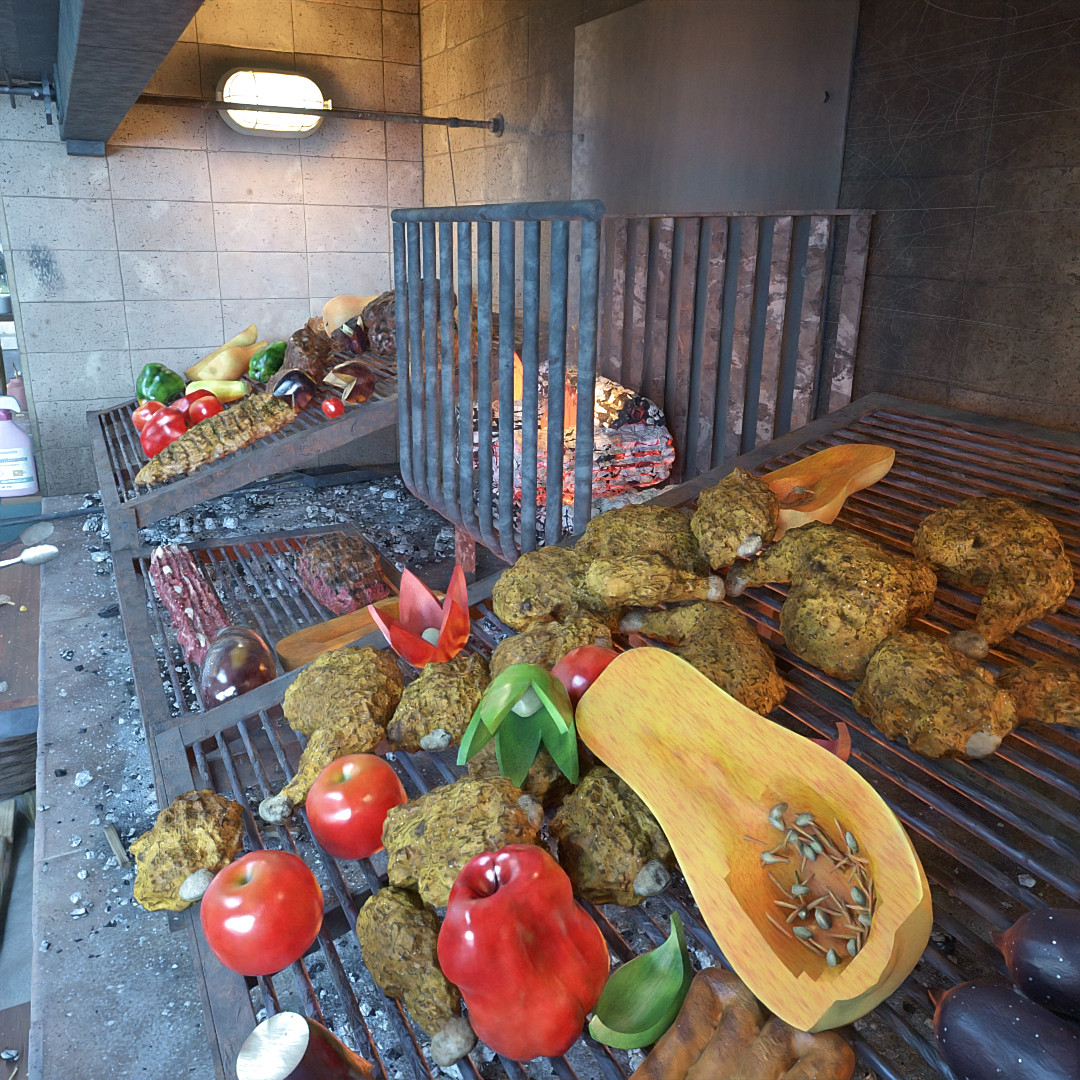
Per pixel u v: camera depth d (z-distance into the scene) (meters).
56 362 2.293
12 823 2.272
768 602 0.801
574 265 1.873
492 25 2.083
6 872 2.181
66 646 1.526
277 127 2.297
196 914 0.630
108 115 1.652
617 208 1.706
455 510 1.491
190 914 0.632
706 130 1.452
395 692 0.779
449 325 1.399
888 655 0.621
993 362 1.063
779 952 0.459
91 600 1.717
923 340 1.146
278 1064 0.418
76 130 1.916
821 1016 0.427
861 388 1.246
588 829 0.568
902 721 0.597
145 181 2.272
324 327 2.329
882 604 0.659
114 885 0.969
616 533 0.892
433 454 1.526
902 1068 0.767
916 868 0.433
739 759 0.527
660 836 0.561
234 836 0.671
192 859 0.642
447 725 0.716
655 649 0.611
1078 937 0.418
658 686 0.592
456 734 0.719
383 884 0.631
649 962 0.507
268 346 2.124
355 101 2.441
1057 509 0.865
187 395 1.871
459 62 2.268
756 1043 0.439
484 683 0.756
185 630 1.170
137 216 2.284
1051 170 0.974
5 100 2.099
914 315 1.153
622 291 1.677
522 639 0.749
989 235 1.047
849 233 1.183
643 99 1.591
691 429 1.587
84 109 1.573
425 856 0.548
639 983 0.497
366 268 2.576
